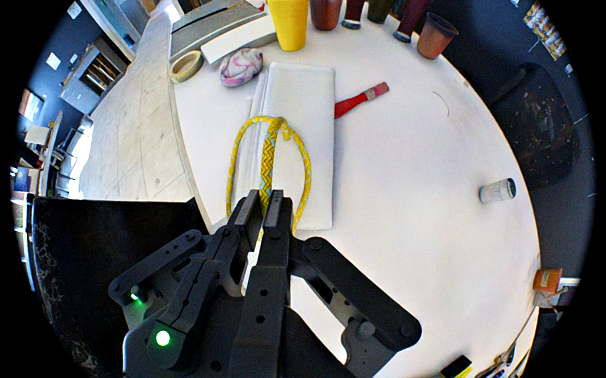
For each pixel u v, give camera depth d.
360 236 0.231
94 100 1.287
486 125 0.276
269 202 0.099
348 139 0.267
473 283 0.195
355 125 0.273
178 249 0.062
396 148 0.262
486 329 0.152
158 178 1.048
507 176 0.242
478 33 0.635
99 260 0.154
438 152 0.259
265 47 0.333
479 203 0.233
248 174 0.224
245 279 0.220
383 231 0.231
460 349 0.152
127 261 0.221
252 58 0.269
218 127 0.281
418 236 0.227
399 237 0.228
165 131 1.146
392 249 0.225
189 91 0.309
